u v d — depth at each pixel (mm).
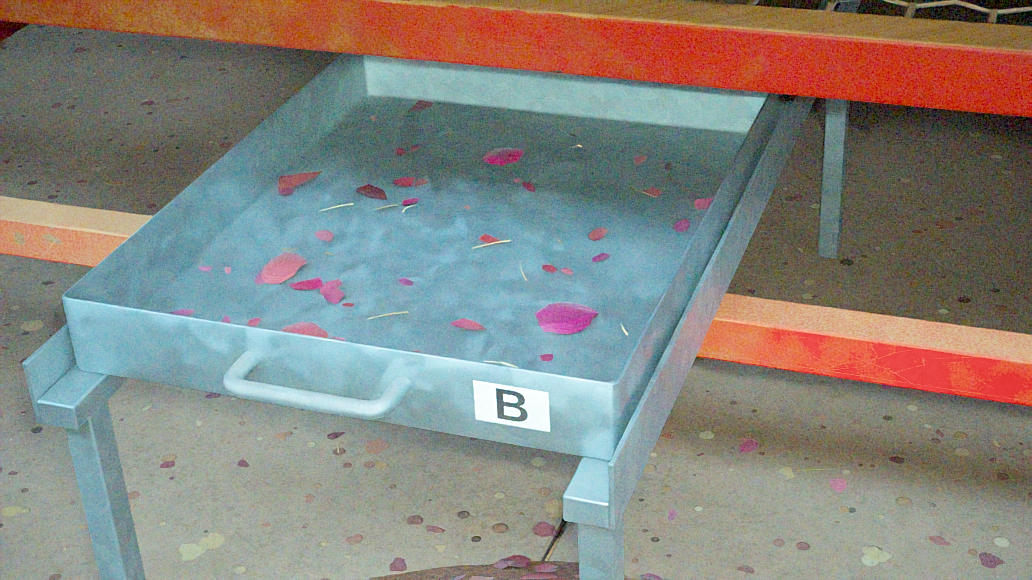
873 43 1098
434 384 998
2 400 1701
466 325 1125
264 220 1284
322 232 1259
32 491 1557
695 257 1115
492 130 1418
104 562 1162
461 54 1213
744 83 1146
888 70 1104
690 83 1160
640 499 1502
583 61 1181
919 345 1166
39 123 2350
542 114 1443
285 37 1260
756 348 1213
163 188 2138
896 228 1946
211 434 1628
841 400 1630
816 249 1909
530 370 968
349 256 1225
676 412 1625
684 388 1662
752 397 1642
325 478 1553
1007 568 1393
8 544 1486
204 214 1241
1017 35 1088
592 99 1424
